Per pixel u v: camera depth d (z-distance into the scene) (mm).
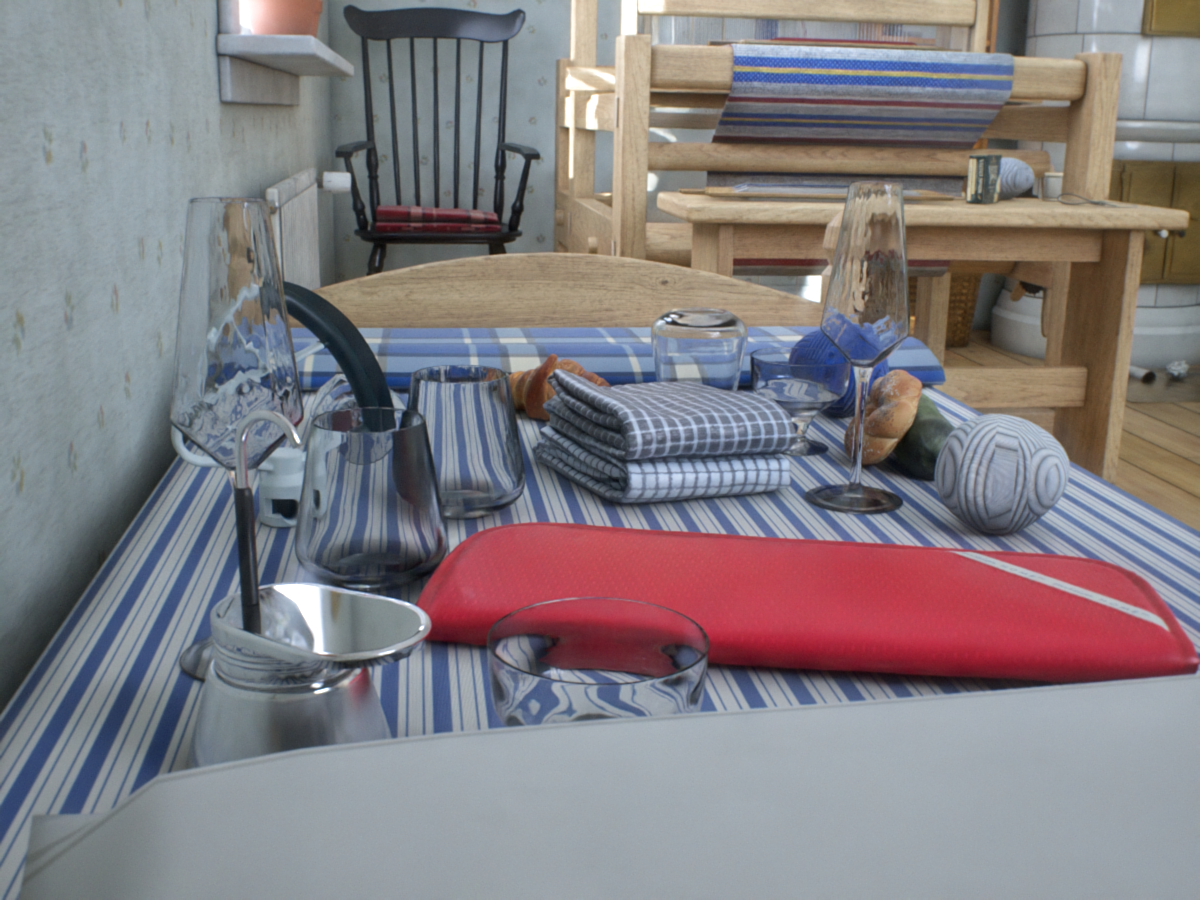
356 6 4190
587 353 1403
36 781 550
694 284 1775
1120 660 637
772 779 316
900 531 915
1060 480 874
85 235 1100
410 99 4288
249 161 2188
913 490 1016
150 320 1366
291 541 867
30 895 349
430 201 4382
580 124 3198
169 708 621
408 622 544
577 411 1011
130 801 358
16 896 468
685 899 264
